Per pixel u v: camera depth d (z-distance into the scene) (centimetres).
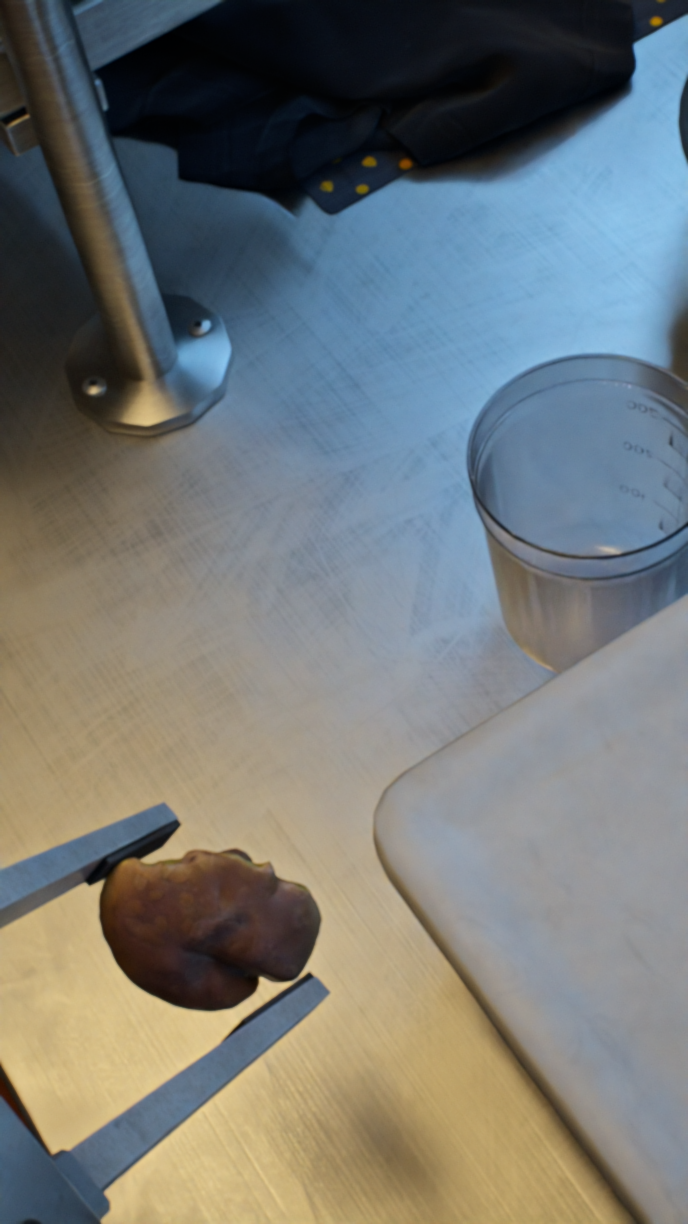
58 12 62.1
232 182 83.9
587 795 56.2
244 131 85.2
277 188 83.0
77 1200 38.9
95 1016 65.0
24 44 62.6
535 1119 61.4
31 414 78.8
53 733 70.9
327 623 71.9
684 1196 49.6
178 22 68.9
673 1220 49.3
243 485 75.7
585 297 78.5
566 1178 60.4
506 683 69.7
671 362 76.3
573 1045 52.0
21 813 69.4
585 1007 52.9
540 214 81.1
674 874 54.6
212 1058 46.1
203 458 76.6
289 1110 62.6
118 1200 61.7
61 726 71.0
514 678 69.8
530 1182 60.5
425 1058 62.9
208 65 86.2
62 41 63.0
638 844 55.2
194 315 79.5
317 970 64.9
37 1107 63.6
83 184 68.2
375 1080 62.7
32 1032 65.0
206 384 77.5
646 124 83.0
